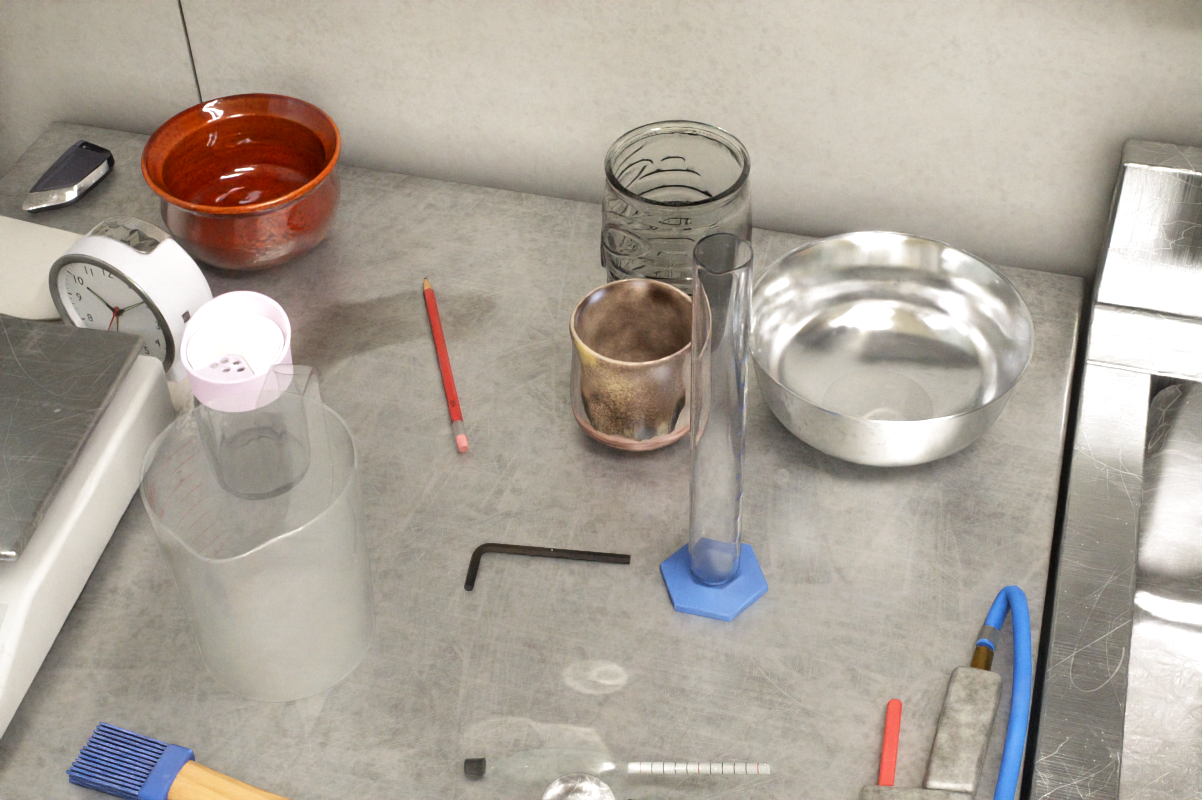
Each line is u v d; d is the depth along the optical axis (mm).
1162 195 1141
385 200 1320
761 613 1024
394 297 1238
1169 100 1141
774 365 1151
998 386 1124
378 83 1308
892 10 1151
